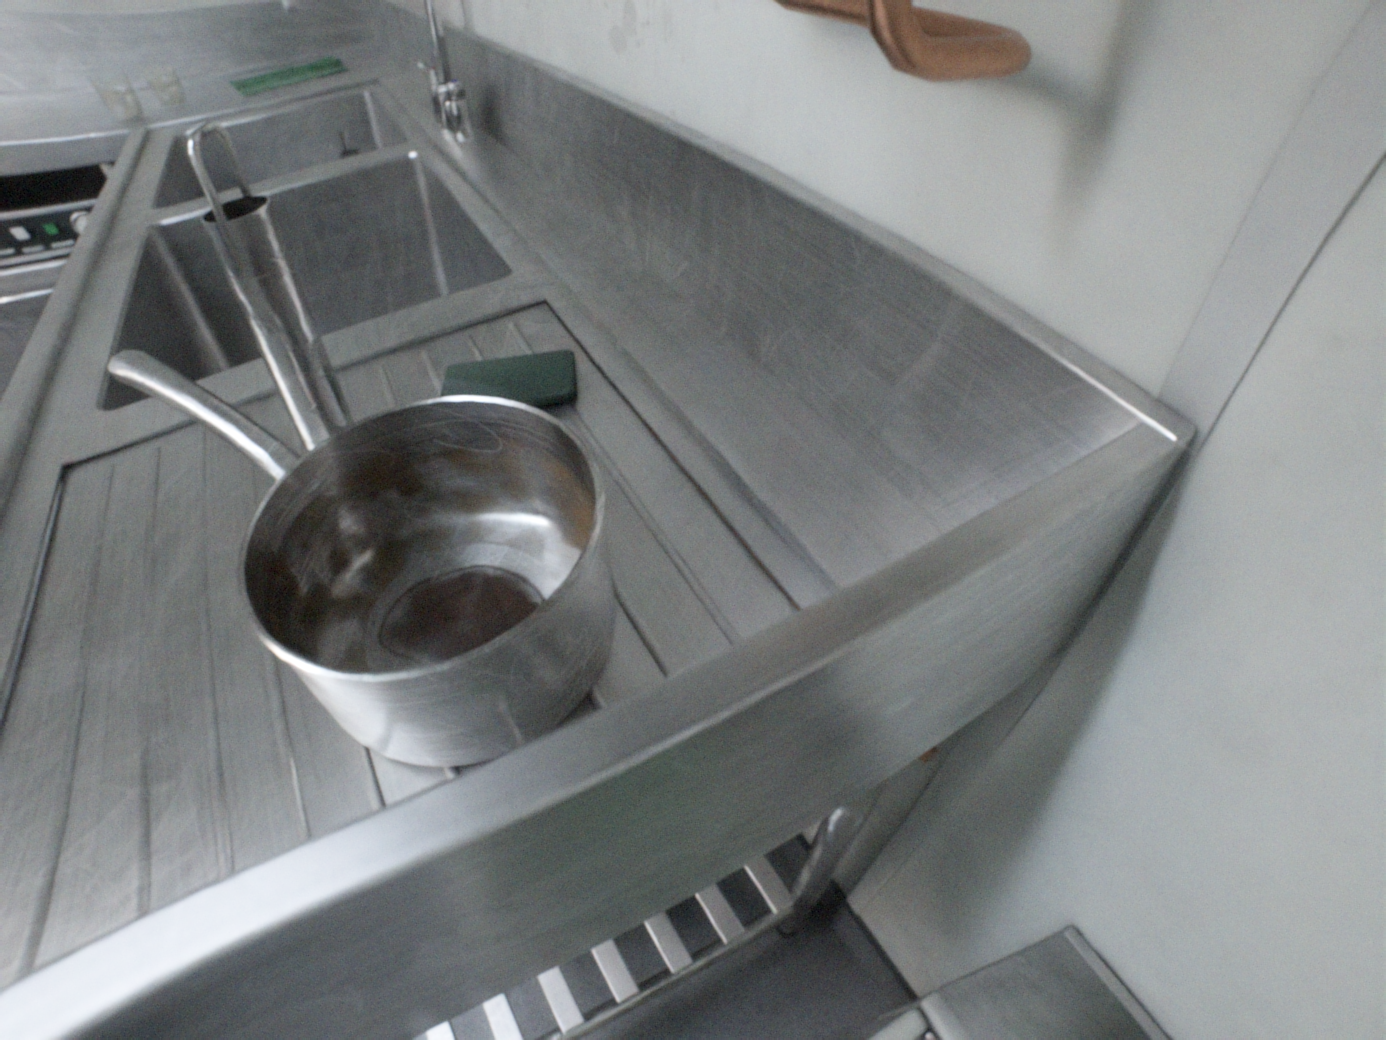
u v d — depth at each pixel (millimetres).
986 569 214
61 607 388
